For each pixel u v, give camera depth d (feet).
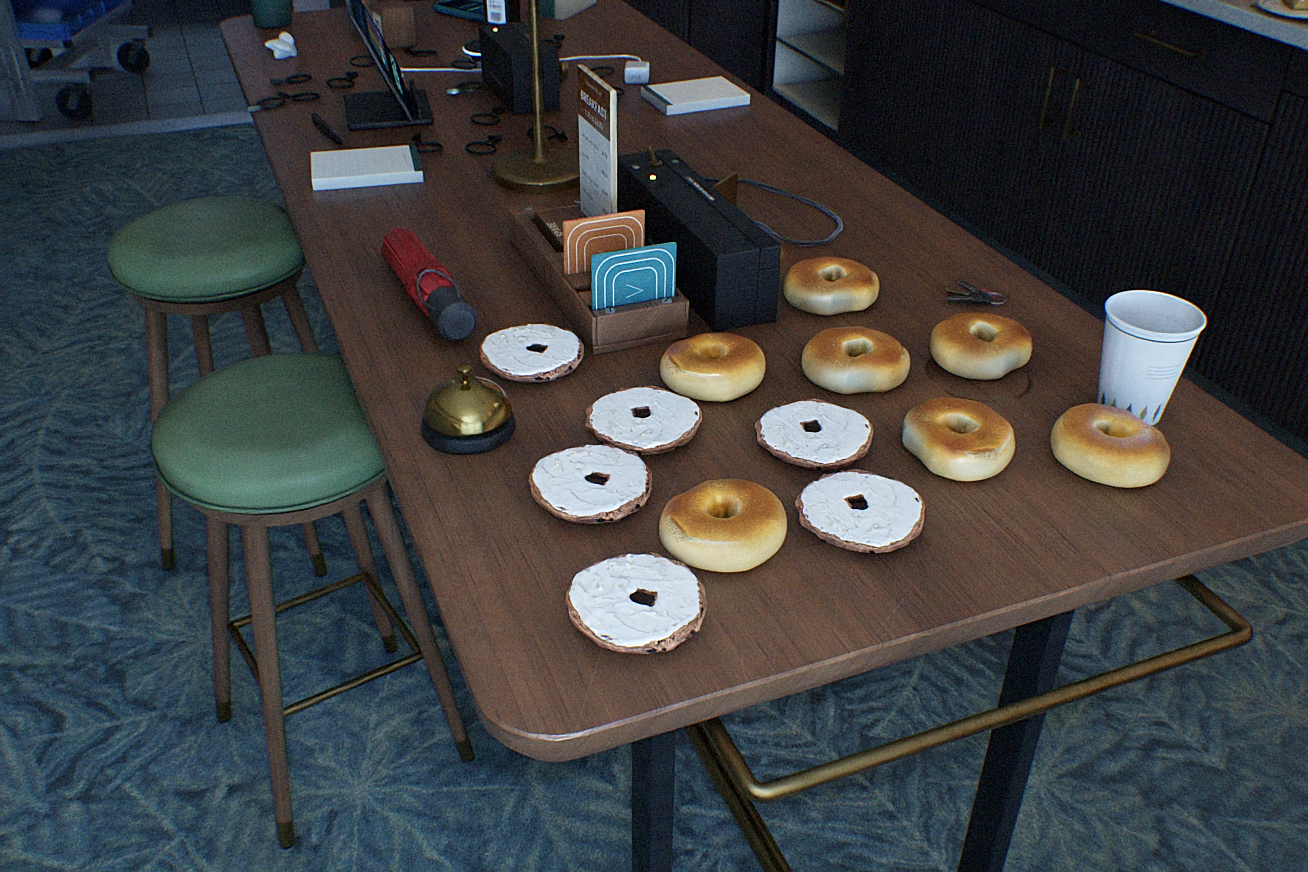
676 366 3.894
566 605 3.073
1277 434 8.980
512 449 3.659
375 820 6.095
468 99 6.405
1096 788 6.320
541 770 6.376
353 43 7.251
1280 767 6.453
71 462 8.678
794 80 15.034
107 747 6.471
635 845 3.957
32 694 6.786
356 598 7.493
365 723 6.636
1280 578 7.761
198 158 13.701
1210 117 8.667
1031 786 6.326
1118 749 6.545
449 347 4.177
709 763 5.391
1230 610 3.330
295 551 7.869
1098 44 9.549
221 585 6.018
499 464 3.592
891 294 4.556
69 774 6.316
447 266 4.712
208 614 7.355
